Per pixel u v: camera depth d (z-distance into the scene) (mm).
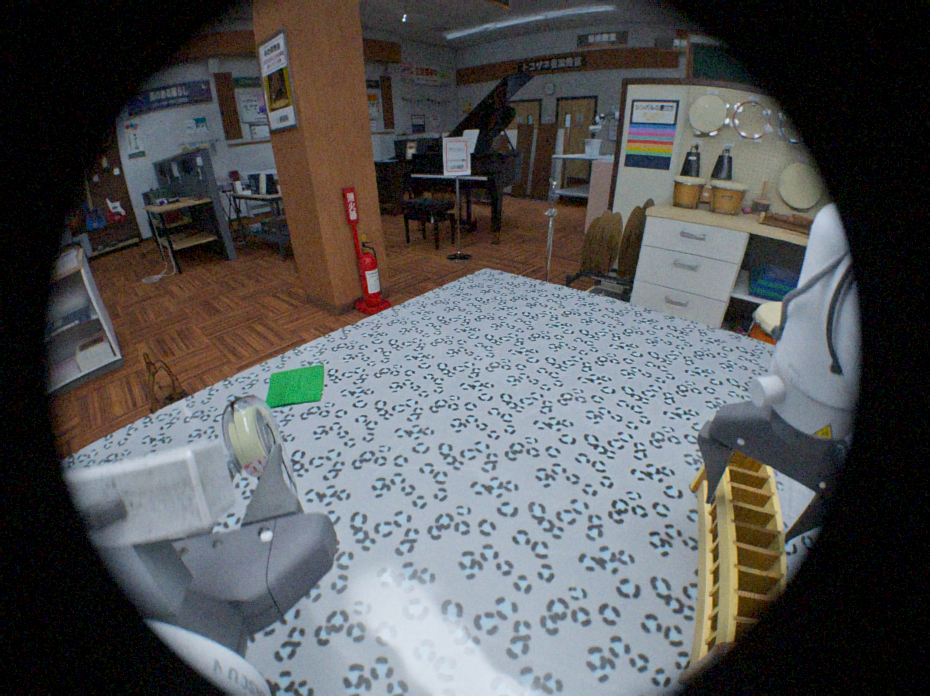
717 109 1713
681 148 1986
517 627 305
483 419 552
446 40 8535
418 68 8805
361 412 576
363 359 715
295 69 1810
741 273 1963
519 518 405
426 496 436
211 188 3679
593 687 255
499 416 556
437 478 459
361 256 2471
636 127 2121
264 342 2308
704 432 304
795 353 187
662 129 2027
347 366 695
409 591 338
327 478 463
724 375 623
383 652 289
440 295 991
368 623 311
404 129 9200
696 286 1787
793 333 188
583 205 6428
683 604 306
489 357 705
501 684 265
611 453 482
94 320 2157
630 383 616
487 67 9093
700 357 678
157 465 98
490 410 569
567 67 7810
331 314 2645
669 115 1965
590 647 285
